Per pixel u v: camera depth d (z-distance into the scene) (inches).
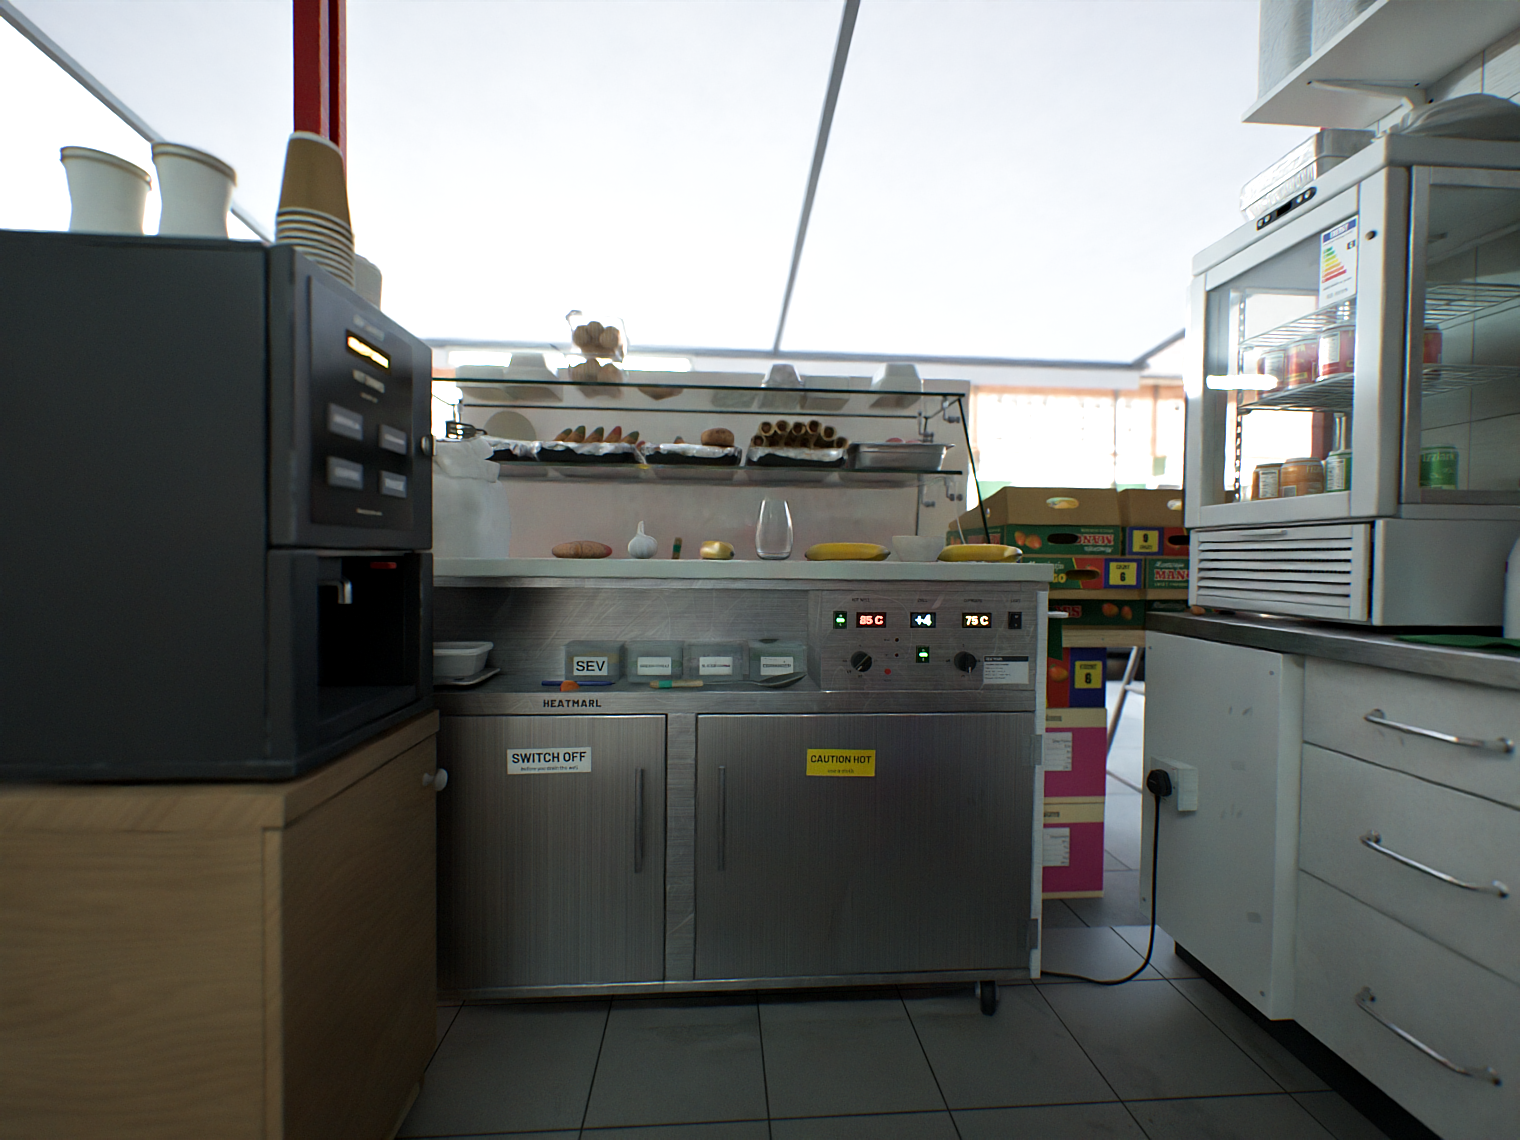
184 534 27.90
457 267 129.06
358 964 34.02
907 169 101.23
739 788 47.36
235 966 27.87
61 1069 27.47
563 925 46.68
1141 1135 40.39
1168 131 93.38
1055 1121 41.34
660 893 47.13
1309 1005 43.70
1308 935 43.82
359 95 87.47
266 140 95.59
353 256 34.82
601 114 90.58
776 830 47.63
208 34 78.54
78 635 27.69
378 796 35.90
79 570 27.64
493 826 46.16
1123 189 105.68
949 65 82.56
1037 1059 46.46
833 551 50.30
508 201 109.08
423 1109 41.72
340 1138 32.51
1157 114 90.31
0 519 27.37
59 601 27.61
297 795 28.65
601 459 60.78
